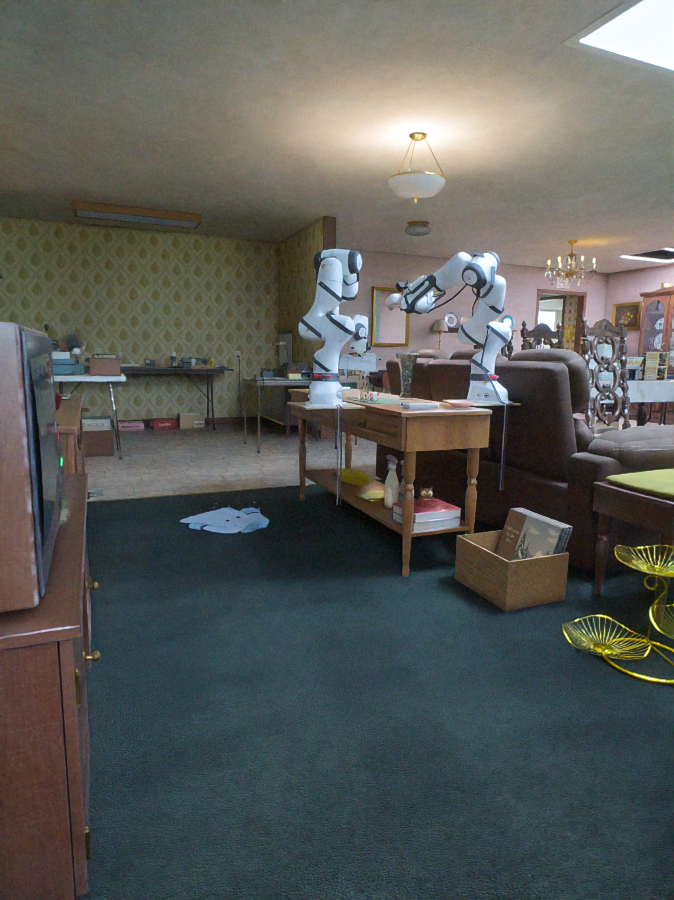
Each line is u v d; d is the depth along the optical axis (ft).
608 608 7.473
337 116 11.878
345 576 8.387
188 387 24.959
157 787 4.275
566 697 5.499
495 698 5.463
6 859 2.963
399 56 9.443
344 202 18.627
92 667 5.870
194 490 13.393
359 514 11.639
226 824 3.951
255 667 5.925
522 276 30.856
